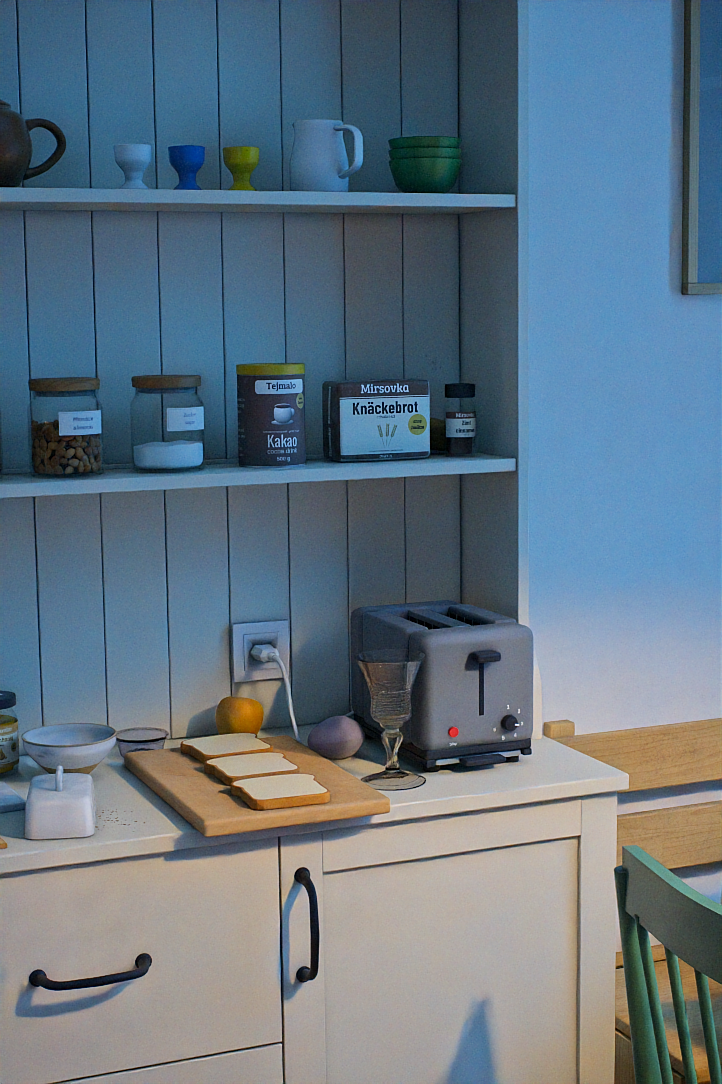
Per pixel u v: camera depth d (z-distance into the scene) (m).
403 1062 2.274
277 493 2.566
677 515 2.859
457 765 2.386
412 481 2.648
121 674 2.507
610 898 2.358
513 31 2.437
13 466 2.412
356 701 2.526
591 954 2.357
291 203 2.333
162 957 2.118
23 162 2.233
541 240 2.704
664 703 2.893
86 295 2.423
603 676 2.841
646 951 2.056
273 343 2.536
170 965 2.123
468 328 2.625
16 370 2.397
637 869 2.048
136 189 2.250
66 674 2.475
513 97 2.450
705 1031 1.941
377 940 2.238
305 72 2.506
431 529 2.670
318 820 2.125
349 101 2.537
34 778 2.169
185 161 2.324
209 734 2.570
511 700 2.362
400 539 2.652
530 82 2.665
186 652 2.541
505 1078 2.337
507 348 2.514
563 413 2.755
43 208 2.340
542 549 2.769
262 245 2.512
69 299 2.414
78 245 2.410
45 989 2.065
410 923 2.254
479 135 2.552
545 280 2.715
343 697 2.646
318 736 2.401
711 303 2.836
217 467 2.427
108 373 2.448
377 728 2.462
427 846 2.241
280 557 2.580
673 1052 2.504
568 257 2.726
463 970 2.292
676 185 2.785
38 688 2.462
